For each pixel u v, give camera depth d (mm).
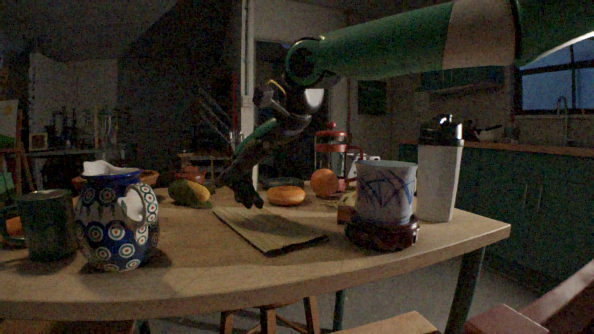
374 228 362
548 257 1084
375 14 2893
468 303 465
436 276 1518
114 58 4211
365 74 298
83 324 504
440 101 2453
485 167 1518
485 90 1936
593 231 852
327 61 305
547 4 148
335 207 587
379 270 323
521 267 1290
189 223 482
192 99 4784
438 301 1253
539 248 1143
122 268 279
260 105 304
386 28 254
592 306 116
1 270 237
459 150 445
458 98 2231
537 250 1154
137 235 280
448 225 451
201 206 607
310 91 358
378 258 336
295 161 5296
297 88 353
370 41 267
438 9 220
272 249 349
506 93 1751
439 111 2480
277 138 400
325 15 2797
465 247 380
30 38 2680
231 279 288
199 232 436
